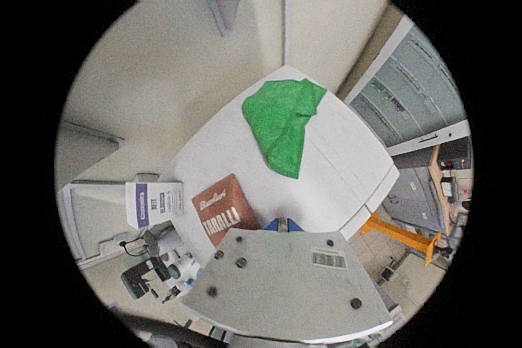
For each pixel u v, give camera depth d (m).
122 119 0.118
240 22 0.121
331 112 0.151
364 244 1.003
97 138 0.083
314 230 0.135
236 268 0.054
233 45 0.164
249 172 0.160
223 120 0.179
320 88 0.155
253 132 0.155
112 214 0.204
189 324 0.316
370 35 0.286
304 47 0.261
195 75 0.175
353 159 0.138
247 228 0.122
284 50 0.234
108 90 0.064
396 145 0.578
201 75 0.184
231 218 0.123
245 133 0.169
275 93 0.138
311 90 0.146
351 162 0.138
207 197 0.143
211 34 0.118
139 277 0.258
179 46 0.104
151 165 0.261
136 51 0.060
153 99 0.147
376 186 0.126
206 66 0.173
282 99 0.132
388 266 0.811
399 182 0.620
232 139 0.171
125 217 0.276
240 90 0.297
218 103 0.286
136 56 0.066
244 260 0.060
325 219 0.135
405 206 0.627
